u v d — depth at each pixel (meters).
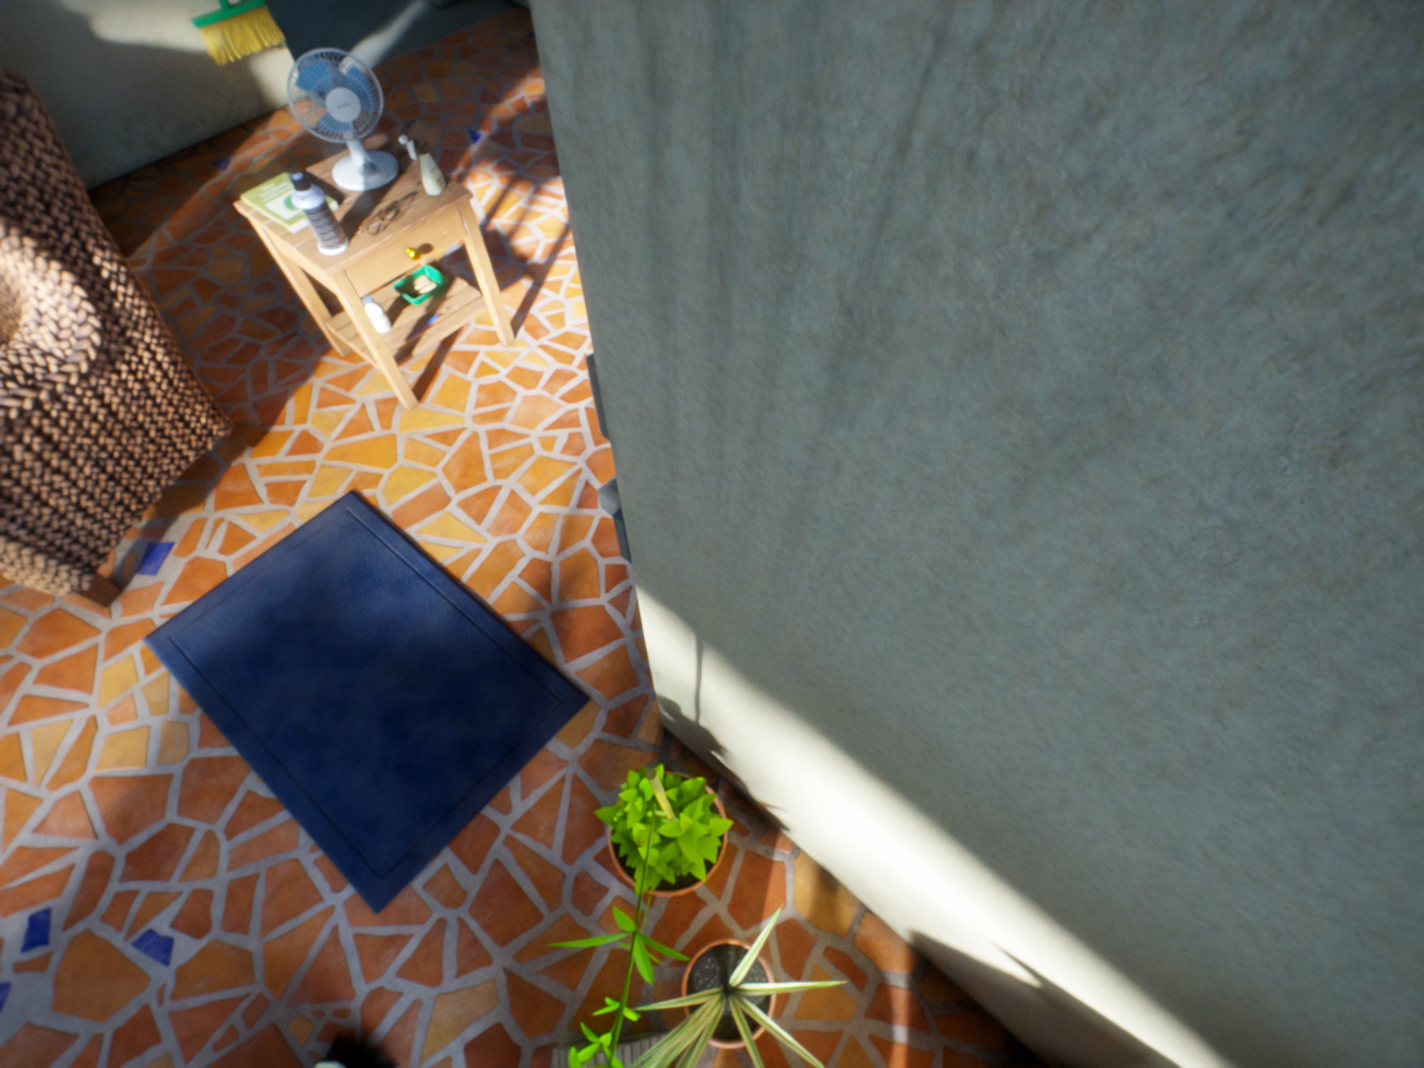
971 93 0.217
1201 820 0.410
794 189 0.289
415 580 1.869
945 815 0.720
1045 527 0.328
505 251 2.574
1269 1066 0.601
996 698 0.474
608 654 1.776
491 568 1.897
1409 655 0.248
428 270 2.251
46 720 1.669
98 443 1.622
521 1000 1.398
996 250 0.247
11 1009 1.378
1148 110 0.189
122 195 2.710
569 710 1.695
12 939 1.439
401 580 1.868
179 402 1.786
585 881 1.509
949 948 1.201
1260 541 0.257
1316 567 0.249
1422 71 0.152
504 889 1.499
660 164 0.333
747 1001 1.217
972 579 0.397
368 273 1.776
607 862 1.529
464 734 1.661
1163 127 0.190
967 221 0.247
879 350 0.321
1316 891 0.382
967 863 0.785
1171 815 0.428
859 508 0.425
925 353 0.303
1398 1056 0.445
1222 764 0.361
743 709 1.000
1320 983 0.447
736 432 0.462
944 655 0.482
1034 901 0.719
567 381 2.250
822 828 1.223
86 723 1.666
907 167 0.248
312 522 1.956
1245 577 0.272
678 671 1.121
